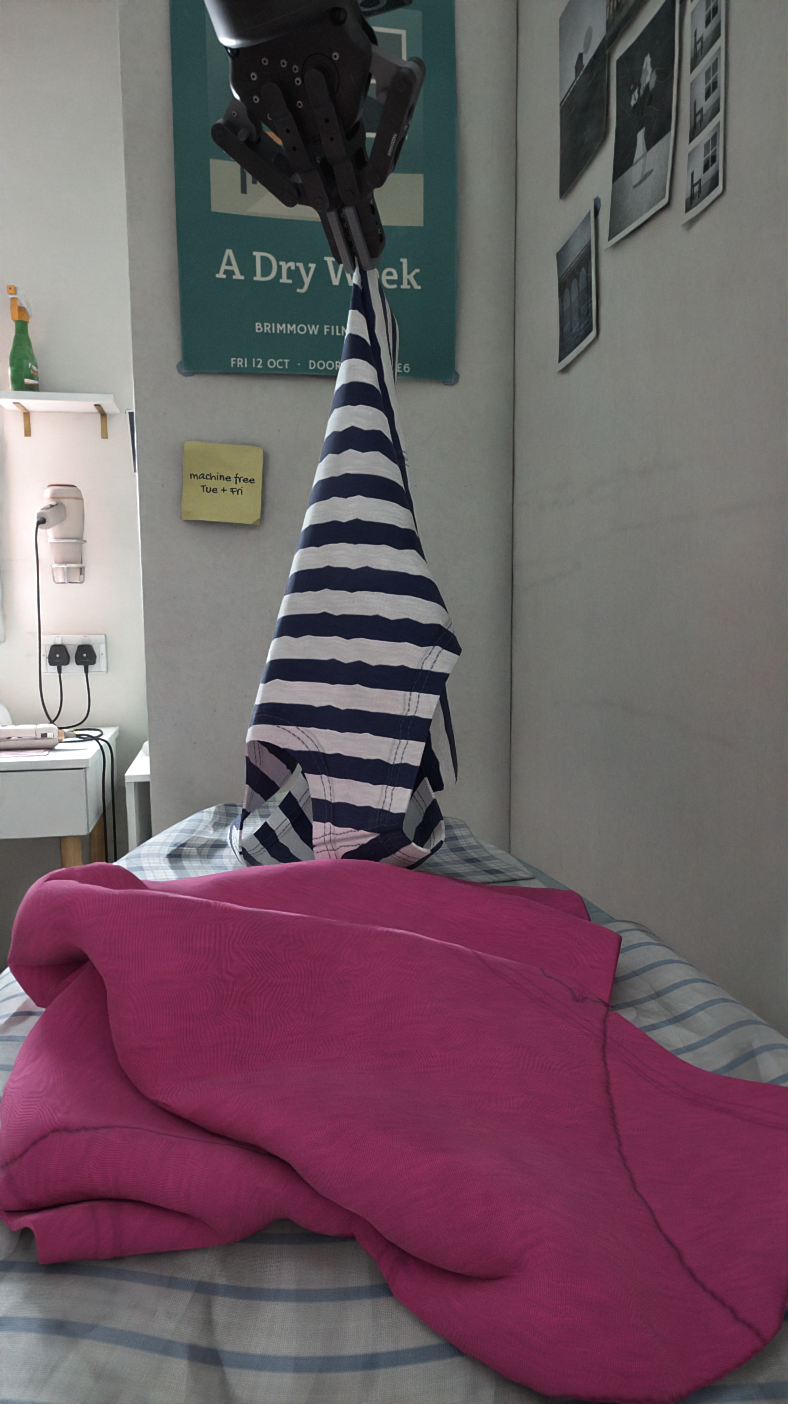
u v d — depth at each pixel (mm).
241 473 876
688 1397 212
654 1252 248
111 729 2088
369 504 516
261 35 436
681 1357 215
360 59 455
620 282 663
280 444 885
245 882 438
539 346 841
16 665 2099
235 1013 318
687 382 570
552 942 428
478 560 934
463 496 923
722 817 543
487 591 939
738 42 502
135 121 827
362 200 512
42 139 1973
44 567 2083
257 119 505
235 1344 228
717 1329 225
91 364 2047
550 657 836
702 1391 214
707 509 550
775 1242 254
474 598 938
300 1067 305
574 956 422
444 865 634
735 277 512
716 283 532
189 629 892
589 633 741
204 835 714
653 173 600
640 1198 270
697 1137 306
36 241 1996
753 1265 246
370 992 336
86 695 2134
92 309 2033
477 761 960
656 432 613
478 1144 256
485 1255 226
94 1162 263
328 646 523
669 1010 408
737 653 521
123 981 311
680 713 591
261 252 853
